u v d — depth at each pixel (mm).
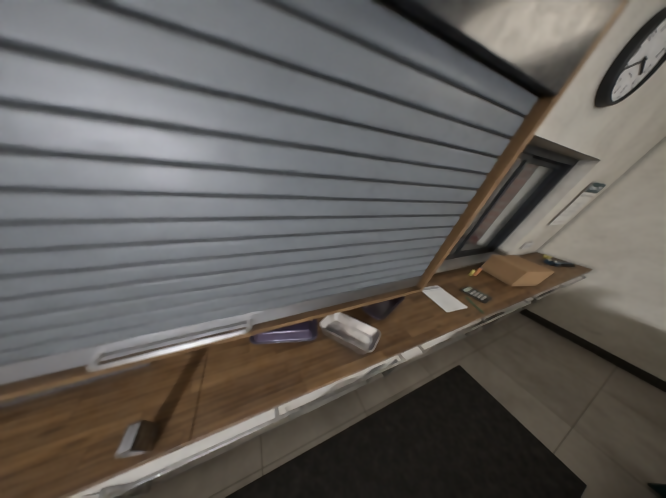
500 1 194
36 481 328
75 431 390
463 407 1129
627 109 819
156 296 299
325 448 908
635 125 939
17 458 350
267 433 942
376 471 852
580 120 744
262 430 826
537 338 1718
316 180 270
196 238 259
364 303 565
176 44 149
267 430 877
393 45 202
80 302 257
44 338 272
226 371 529
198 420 424
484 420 1076
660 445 1043
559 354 1570
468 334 1541
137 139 176
